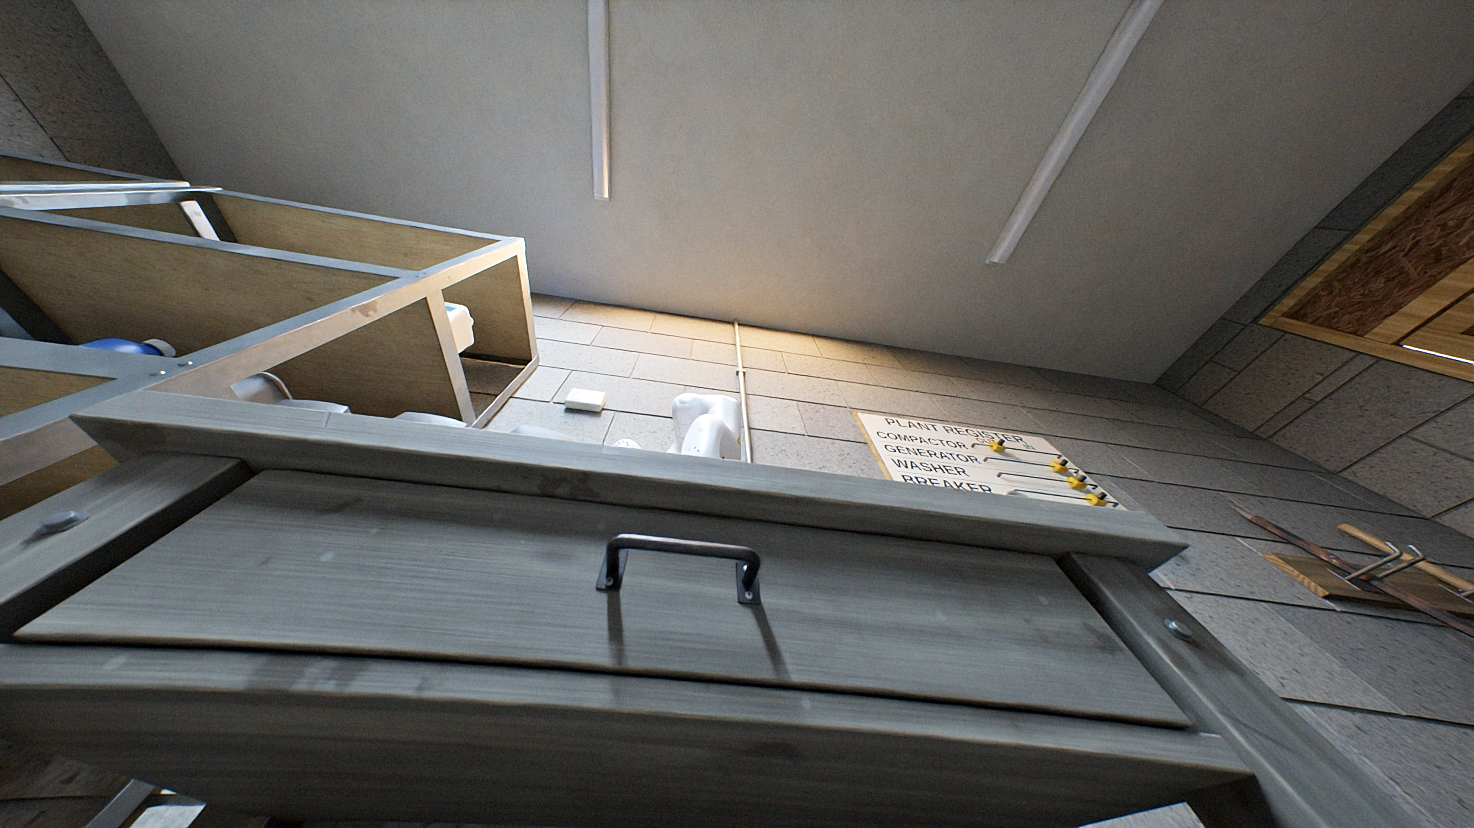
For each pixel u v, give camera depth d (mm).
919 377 1841
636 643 250
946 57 1464
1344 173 1673
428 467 324
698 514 353
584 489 336
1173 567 1041
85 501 272
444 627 241
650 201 1760
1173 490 1353
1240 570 1072
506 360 1361
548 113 1580
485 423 1075
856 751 255
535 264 1934
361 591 252
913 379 1811
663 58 1476
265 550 265
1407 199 1600
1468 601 1085
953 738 238
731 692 238
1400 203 1612
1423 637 982
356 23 1443
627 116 1581
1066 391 1972
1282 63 1476
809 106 1552
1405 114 1566
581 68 1498
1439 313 1510
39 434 348
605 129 1557
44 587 234
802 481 354
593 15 1361
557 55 1478
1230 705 274
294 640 226
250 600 240
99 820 429
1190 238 1819
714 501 343
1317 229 1776
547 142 1637
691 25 1423
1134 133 1593
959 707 252
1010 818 351
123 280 816
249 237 1156
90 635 217
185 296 833
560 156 1665
